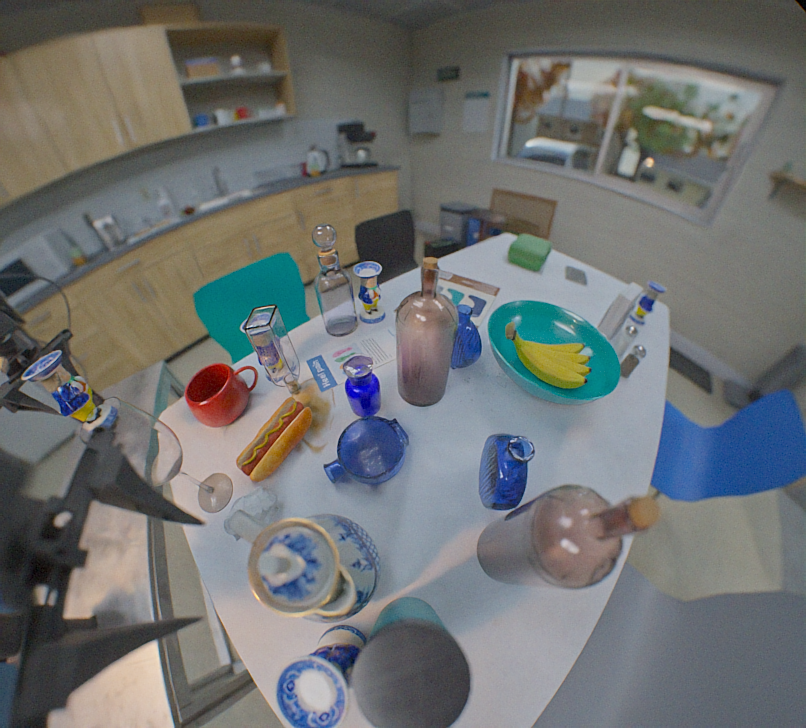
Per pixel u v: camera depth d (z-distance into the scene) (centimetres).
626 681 25.7
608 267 180.5
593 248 182.0
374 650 11.7
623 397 44.3
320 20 110.2
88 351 106.6
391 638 12.2
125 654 5.9
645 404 42.7
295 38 112.0
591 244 181.5
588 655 32.5
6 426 72.2
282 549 16.1
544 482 34.6
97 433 11.5
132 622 21.0
